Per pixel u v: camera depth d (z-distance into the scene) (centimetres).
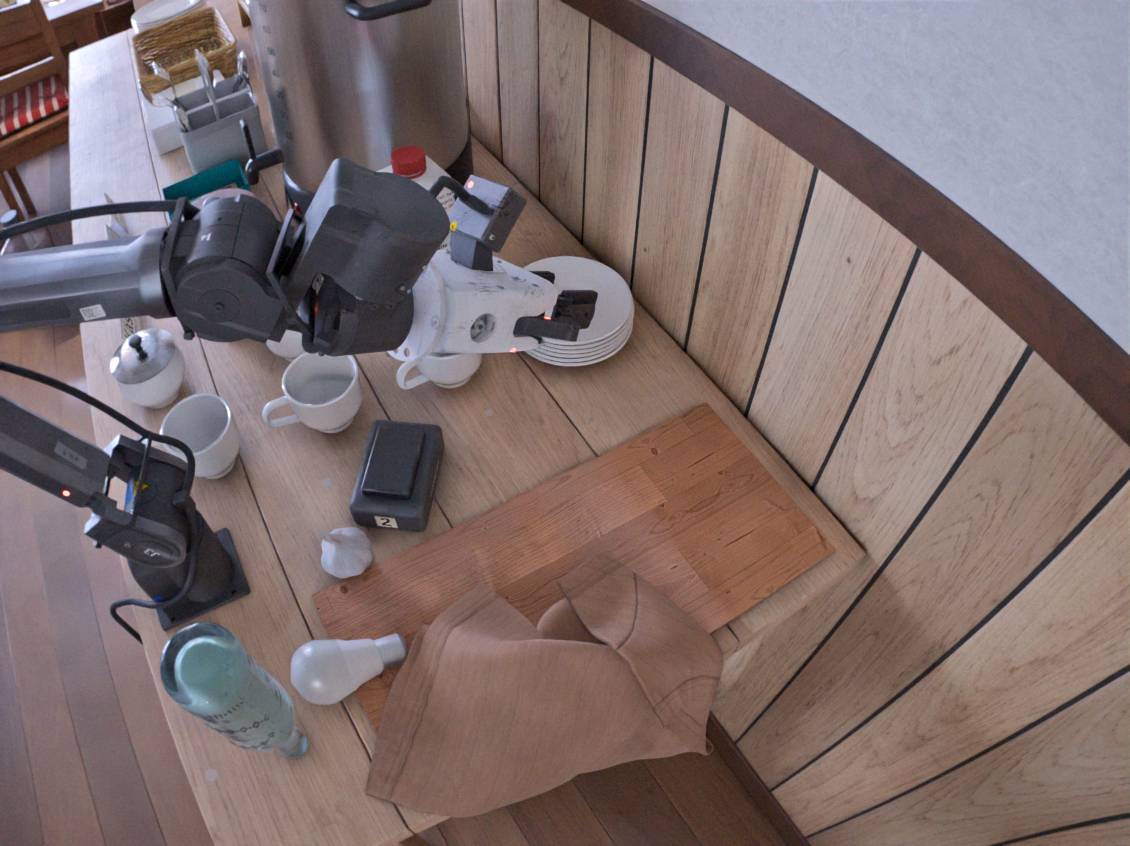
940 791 72.6
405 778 56.7
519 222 102.4
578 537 72.0
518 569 69.8
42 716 129.4
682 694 62.3
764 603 67.9
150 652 63.1
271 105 85.8
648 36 67.2
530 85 93.9
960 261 47.4
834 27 48.5
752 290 72.2
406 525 71.0
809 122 54.7
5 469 47.8
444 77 85.7
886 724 78.9
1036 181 39.5
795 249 64.2
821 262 61.7
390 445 72.8
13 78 180.6
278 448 78.5
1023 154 39.5
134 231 103.6
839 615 80.4
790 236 63.9
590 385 84.3
